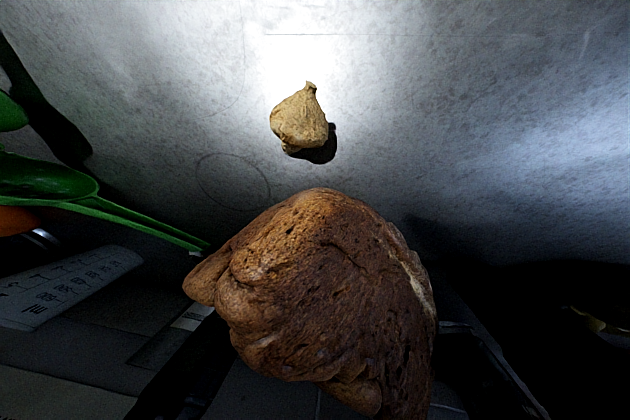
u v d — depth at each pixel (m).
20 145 0.133
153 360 0.143
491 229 0.115
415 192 0.106
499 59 0.065
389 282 0.070
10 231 0.182
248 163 0.111
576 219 0.101
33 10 0.077
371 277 0.063
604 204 0.093
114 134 0.113
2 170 0.114
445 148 0.088
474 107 0.075
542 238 0.113
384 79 0.074
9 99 0.097
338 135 0.092
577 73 0.064
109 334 0.230
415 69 0.070
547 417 0.225
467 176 0.095
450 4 0.058
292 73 0.077
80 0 0.073
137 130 0.109
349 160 0.100
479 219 0.112
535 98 0.070
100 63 0.087
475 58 0.066
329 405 0.206
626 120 0.070
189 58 0.080
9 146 0.136
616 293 0.107
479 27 0.061
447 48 0.065
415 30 0.063
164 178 0.132
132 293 0.275
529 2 0.056
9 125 0.099
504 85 0.069
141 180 0.137
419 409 0.061
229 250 0.062
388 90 0.076
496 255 0.130
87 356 0.206
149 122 0.104
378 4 0.061
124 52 0.082
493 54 0.064
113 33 0.078
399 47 0.067
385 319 0.063
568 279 0.134
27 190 0.123
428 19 0.061
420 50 0.067
